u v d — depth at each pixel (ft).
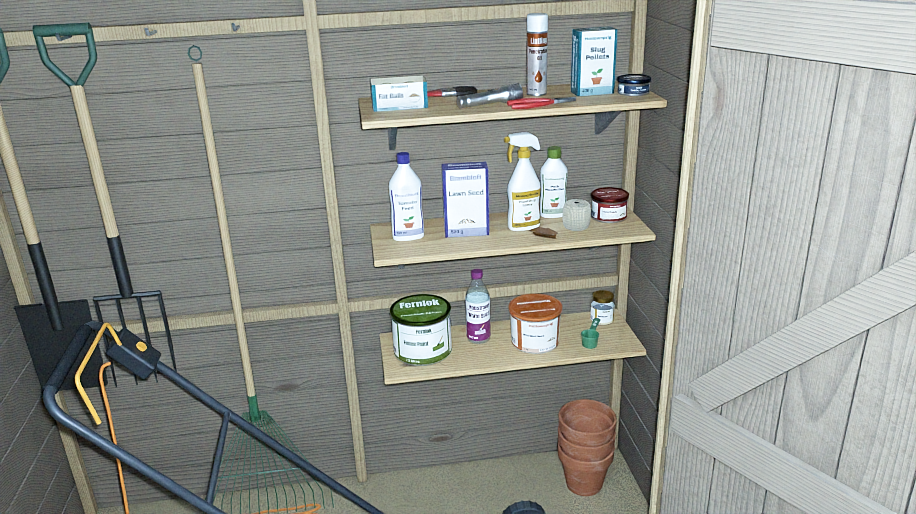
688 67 6.003
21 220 6.458
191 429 7.893
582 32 6.169
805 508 4.058
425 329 6.895
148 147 6.636
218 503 8.146
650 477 7.717
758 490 4.374
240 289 7.330
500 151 7.138
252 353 7.630
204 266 7.165
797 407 4.000
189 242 7.052
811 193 3.601
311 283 7.413
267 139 6.759
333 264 7.245
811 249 3.681
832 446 3.893
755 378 4.093
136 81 6.404
